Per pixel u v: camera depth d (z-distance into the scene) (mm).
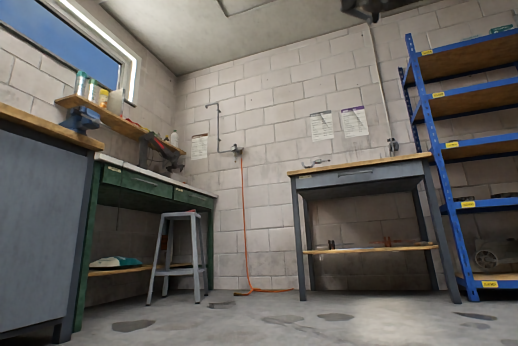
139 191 1791
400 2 691
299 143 2655
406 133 2341
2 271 965
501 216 1972
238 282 2514
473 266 1953
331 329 1169
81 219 1294
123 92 2255
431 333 1062
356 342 1000
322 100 2688
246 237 2594
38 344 1140
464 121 2211
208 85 3240
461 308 1427
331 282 2243
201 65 3264
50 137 1213
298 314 1458
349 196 2307
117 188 1642
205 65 3268
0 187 993
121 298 2204
